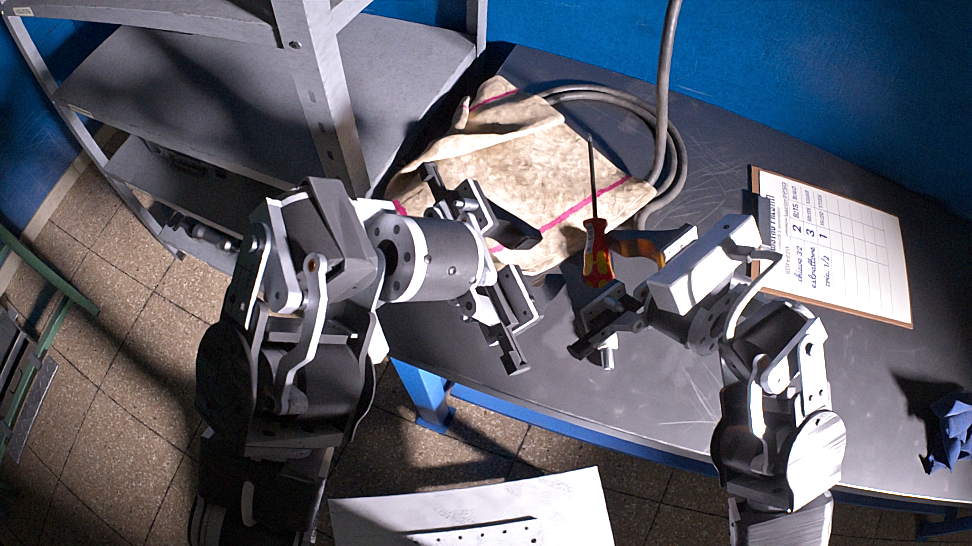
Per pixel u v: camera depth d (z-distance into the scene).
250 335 0.244
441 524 0.759
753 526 0.294
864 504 0.998
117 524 1.025
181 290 1.451
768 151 0.776
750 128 0.801
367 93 0.800
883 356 0.590
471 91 1.022
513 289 0.353
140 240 1.536
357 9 0.487
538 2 0.807
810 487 0.279
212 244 1.346
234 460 0.251
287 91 0.802
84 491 1.057
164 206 1.613
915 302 0.637
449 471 1.232
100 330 1.351
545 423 1.148
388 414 1.304
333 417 0.298
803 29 0.643
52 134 1.462
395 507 0.770
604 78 0.839
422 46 0.866
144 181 1.063
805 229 0.692
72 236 1.527
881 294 0.638
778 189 0.729
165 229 1.405
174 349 1.348
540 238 0.430
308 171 0.715
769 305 0.337
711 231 0.350
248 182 1.049
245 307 0.246
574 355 0.396
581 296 0.426
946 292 0.647
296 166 0.719
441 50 0.861
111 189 1.645
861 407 0.552
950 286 0.654
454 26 0.916
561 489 0.798
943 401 0.527
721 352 0.372
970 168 0.654
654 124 0.774
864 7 0.556
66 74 1.418
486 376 0.576
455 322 0.608
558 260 0.652
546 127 0.738
